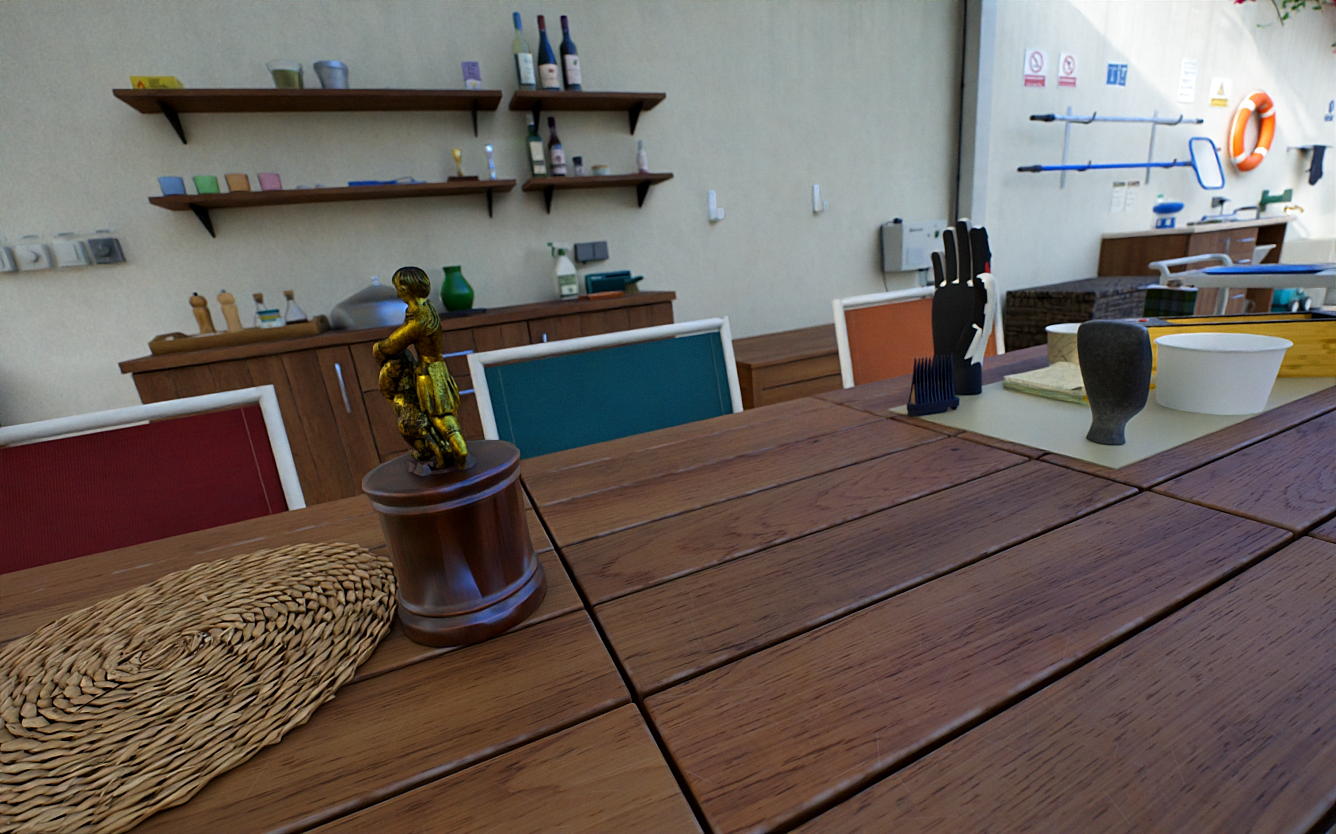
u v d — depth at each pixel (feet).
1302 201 16.713
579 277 8.404
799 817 0.736
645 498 1.777
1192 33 12.784
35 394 6.201
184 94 5.649
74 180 5.917
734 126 8.820
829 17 9.026
